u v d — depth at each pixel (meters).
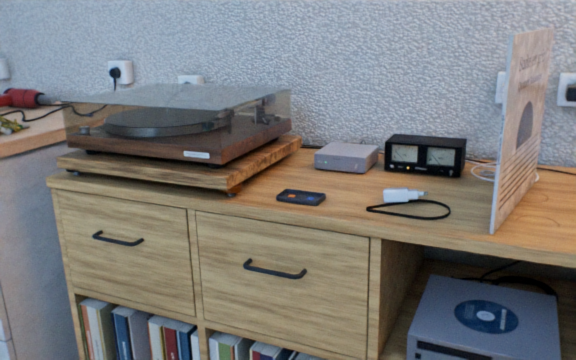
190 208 1.050
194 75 1.546
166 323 1.221
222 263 1.067
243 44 1.462
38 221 1.346
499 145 0.790
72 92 1.786
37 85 1.846
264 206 0.987
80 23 1.684
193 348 1.183
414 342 0.962
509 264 1.199
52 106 1.703
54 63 1.782
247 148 1.105
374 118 1.364
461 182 1.100
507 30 1.175
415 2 1.240
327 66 1.377
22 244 1.308
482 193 1.030
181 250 1.104
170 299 1.160
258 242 1.013
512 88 0.784
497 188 0.809
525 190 1.004
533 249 0.790
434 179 1.124
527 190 1.022
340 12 1.322
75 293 1.304
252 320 1.077
